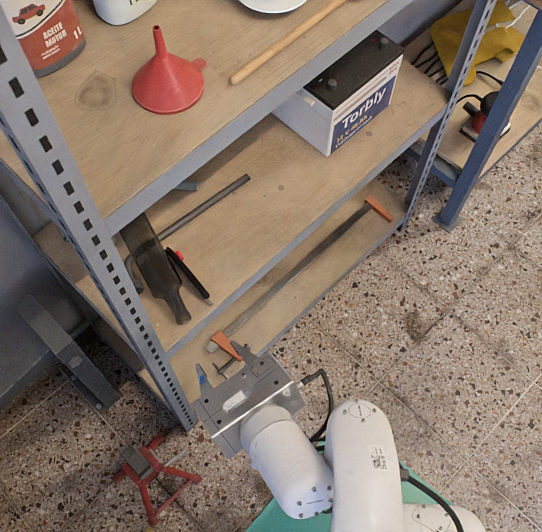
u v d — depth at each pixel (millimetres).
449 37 2020
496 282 1917
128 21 878
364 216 1899
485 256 1954
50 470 1685
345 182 1362
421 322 1862
